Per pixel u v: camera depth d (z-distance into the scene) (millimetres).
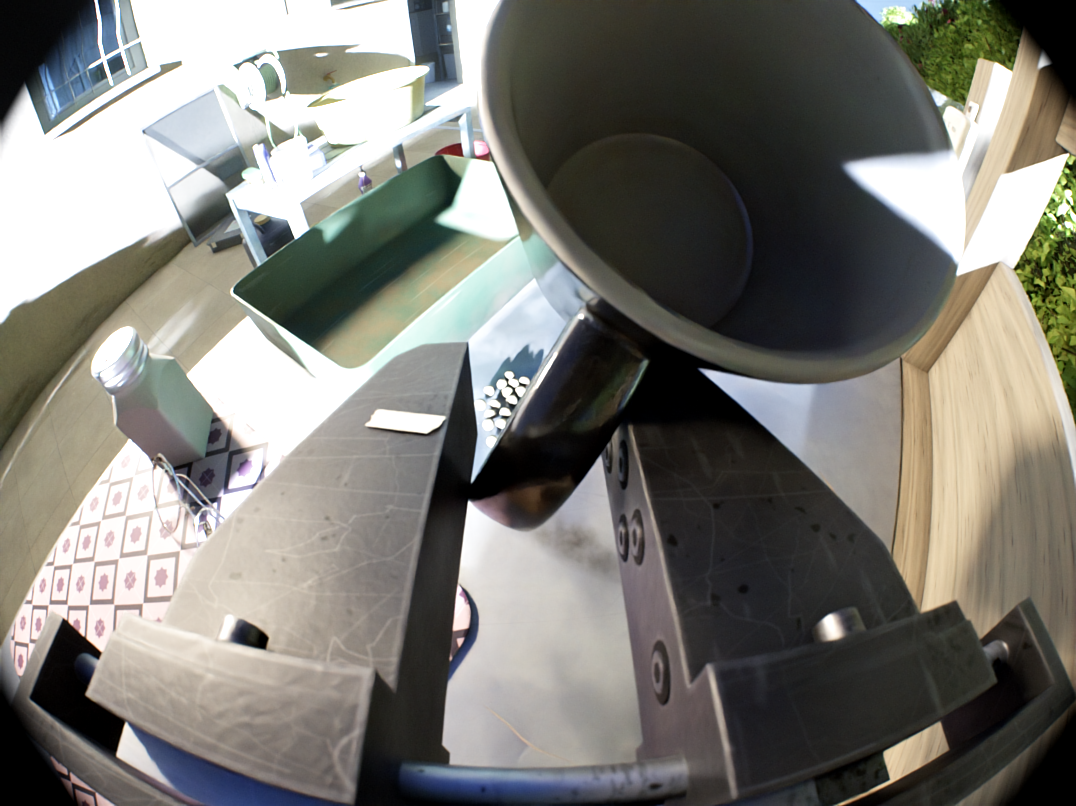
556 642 187
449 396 78
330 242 334
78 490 1126
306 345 229
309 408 272
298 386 284
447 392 79
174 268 2041
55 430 1316
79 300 1611
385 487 60
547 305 322
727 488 60
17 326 1232
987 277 197
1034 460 120
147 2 1016
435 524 60
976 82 198
